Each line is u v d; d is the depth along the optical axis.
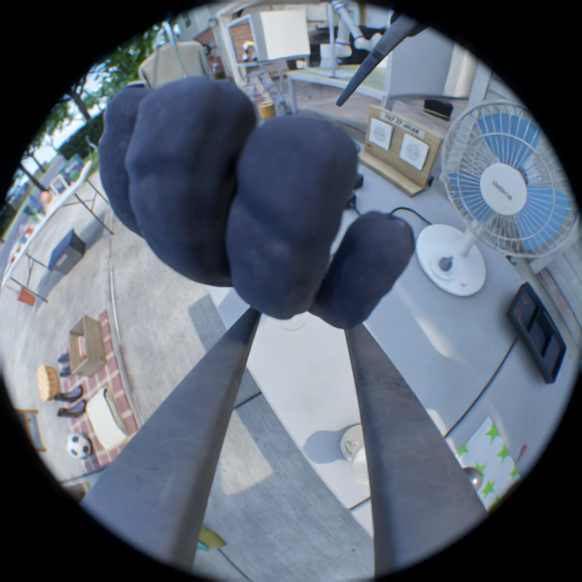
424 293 0.411
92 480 0.776
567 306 0.862
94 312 1.418
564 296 0.891
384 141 0.520
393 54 0.657
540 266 0.974
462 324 0.369
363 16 2.520
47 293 1.702
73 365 1.034
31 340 1.430
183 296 1.352
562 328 0.814
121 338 1.276
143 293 1.414
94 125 4.035
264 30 1.477
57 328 1.422
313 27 2.734
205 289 1.351
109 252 1.708
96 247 1.804
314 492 0.783
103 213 2.106
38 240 2.608
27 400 1.074
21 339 1.479
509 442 0.231
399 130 0.454
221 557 0.578
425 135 0.396
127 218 0.051
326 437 0.324
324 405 0.349
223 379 0.064
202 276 0.053
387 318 0.401
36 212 3.933
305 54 2.042
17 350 1.412
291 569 0.529
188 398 0.055
